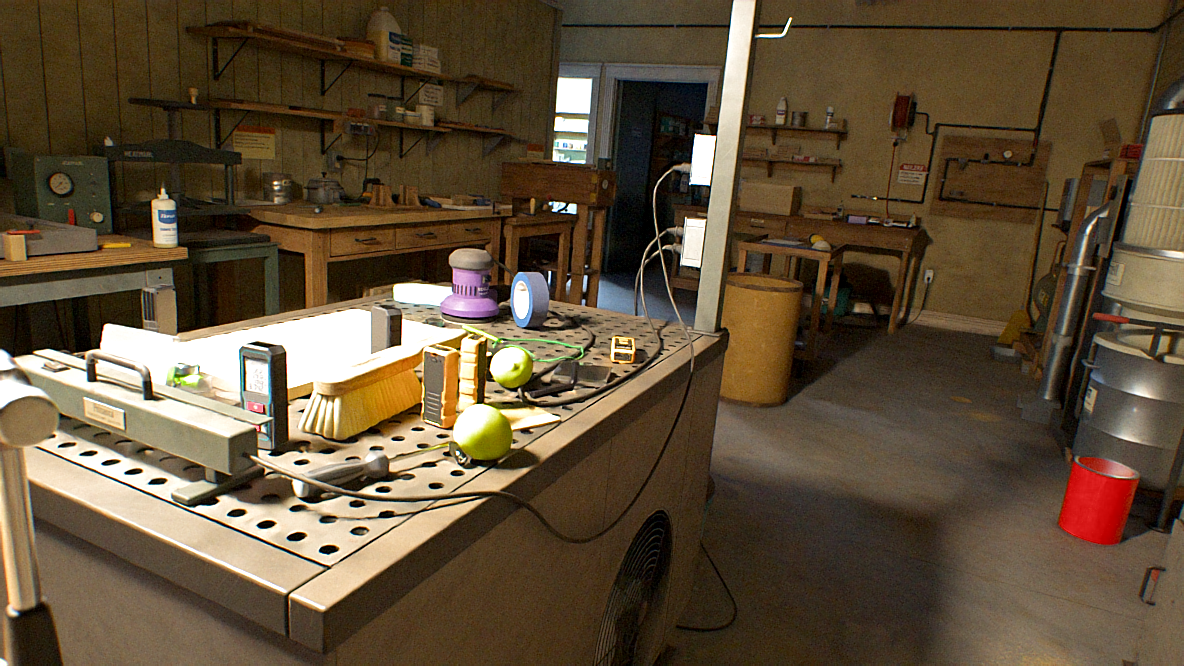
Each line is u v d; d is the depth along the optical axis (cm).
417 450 84.7
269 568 61.9
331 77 380.2
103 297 293.0
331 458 84.4
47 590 77.1
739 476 298.7
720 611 206.2
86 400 80.0
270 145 352.7
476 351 100.3
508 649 90.2
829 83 658.5
